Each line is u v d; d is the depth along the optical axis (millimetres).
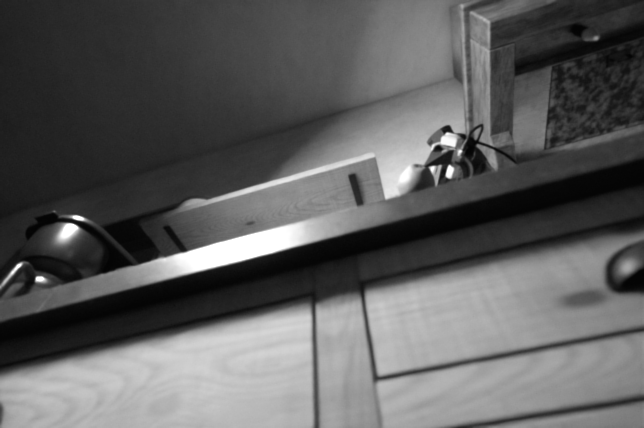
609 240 307
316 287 365
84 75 1941
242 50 1893
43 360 405
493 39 943
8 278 608
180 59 1909
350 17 1816
